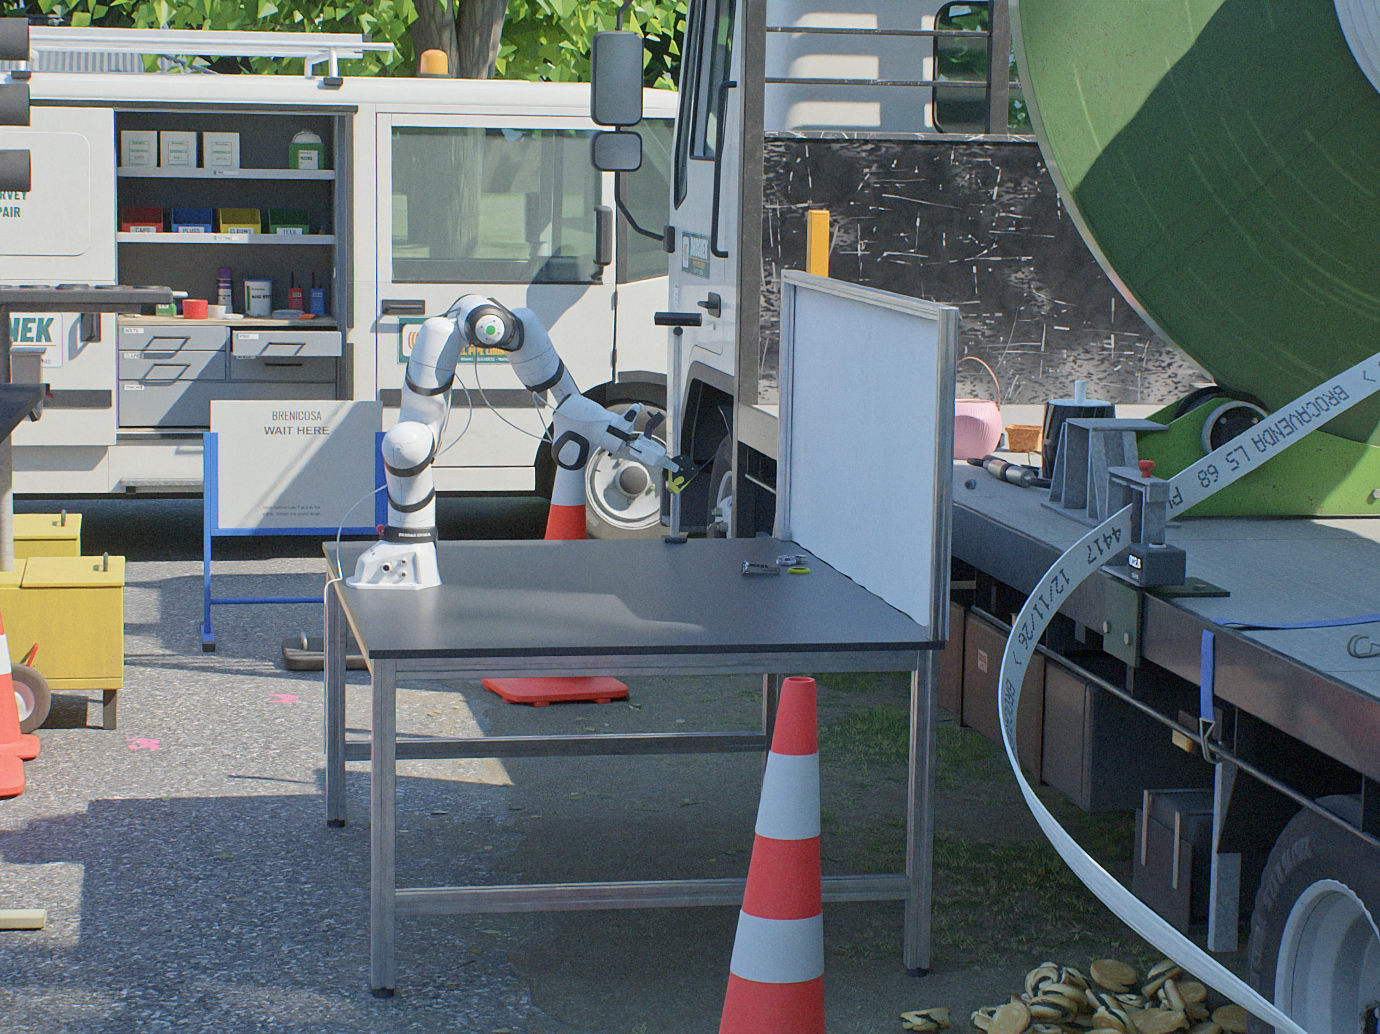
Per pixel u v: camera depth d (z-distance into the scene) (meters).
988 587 6.448
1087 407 7.032
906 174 8.926
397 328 11.960
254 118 12.299
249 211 12.311
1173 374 9.179
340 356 12.056
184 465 11.870
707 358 9.951
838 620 6.419
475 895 6.076
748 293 8.871
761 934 4.932
